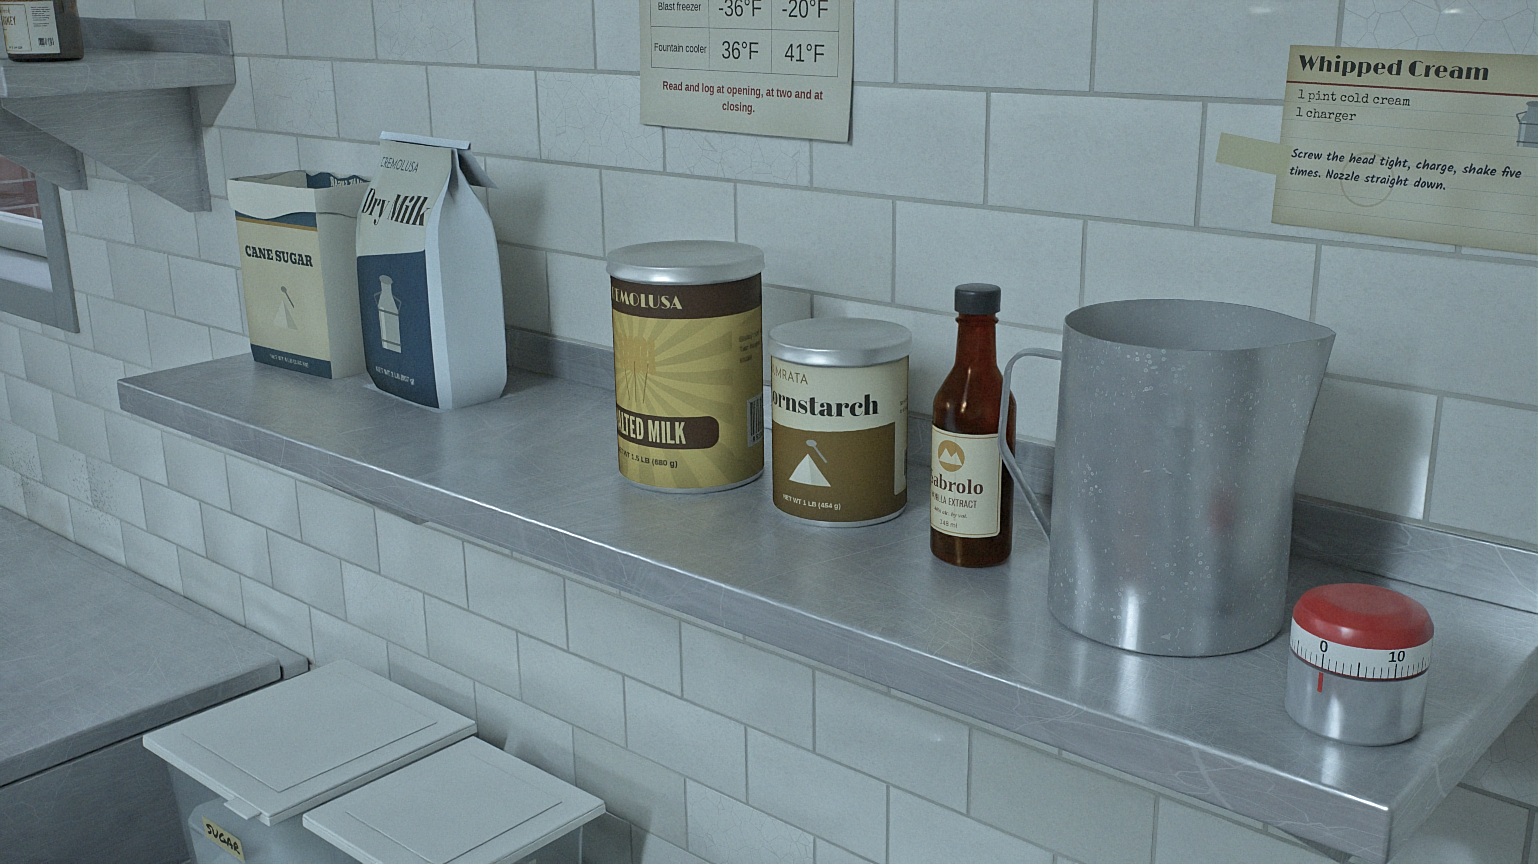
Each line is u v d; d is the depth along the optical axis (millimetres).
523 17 1294
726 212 1189
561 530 993
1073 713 751
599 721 1450
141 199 1819
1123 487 779
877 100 1068
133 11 1730
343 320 1363
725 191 1184
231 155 1660
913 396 1107
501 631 1525
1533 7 781
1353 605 703
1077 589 816
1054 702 757
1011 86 994
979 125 1017
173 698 1676
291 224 1349
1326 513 910
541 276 1357
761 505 1030
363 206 1301
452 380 1255
